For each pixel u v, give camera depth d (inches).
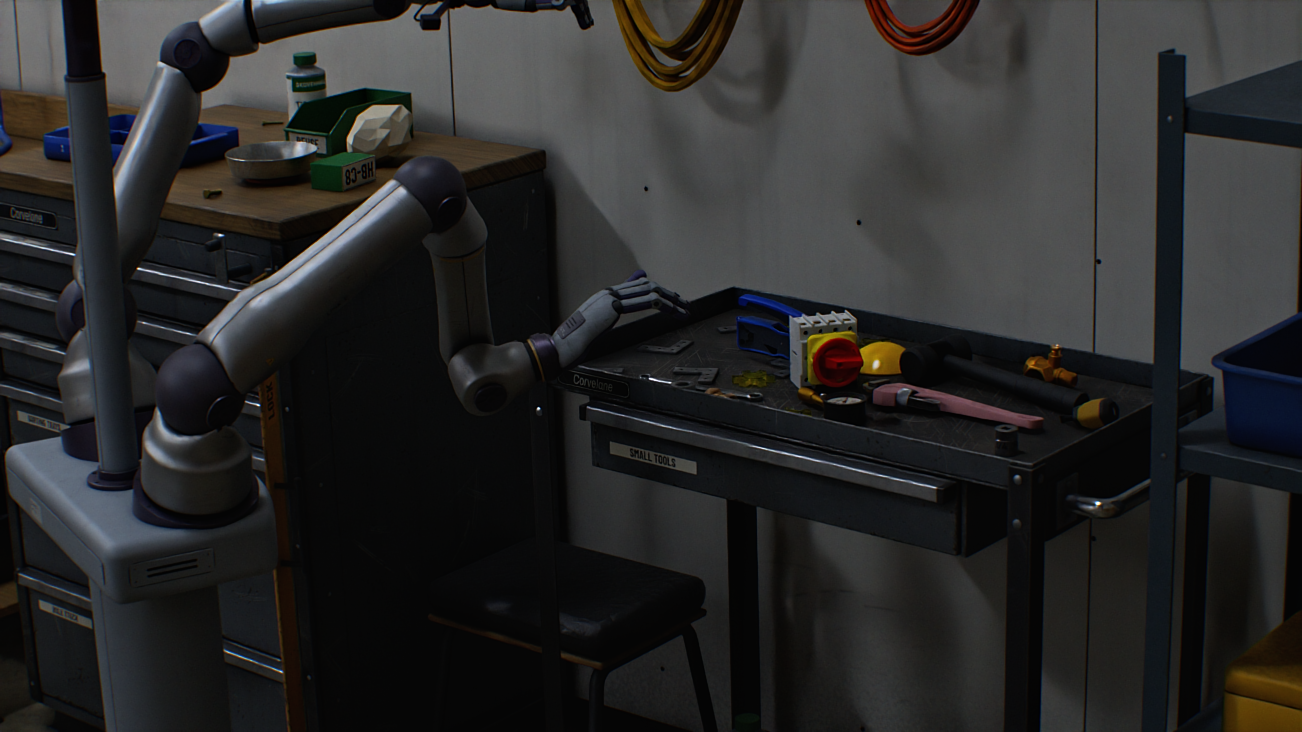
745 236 153.42
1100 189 136.26
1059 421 128.89
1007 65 138.33
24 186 161.28
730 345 143.92
